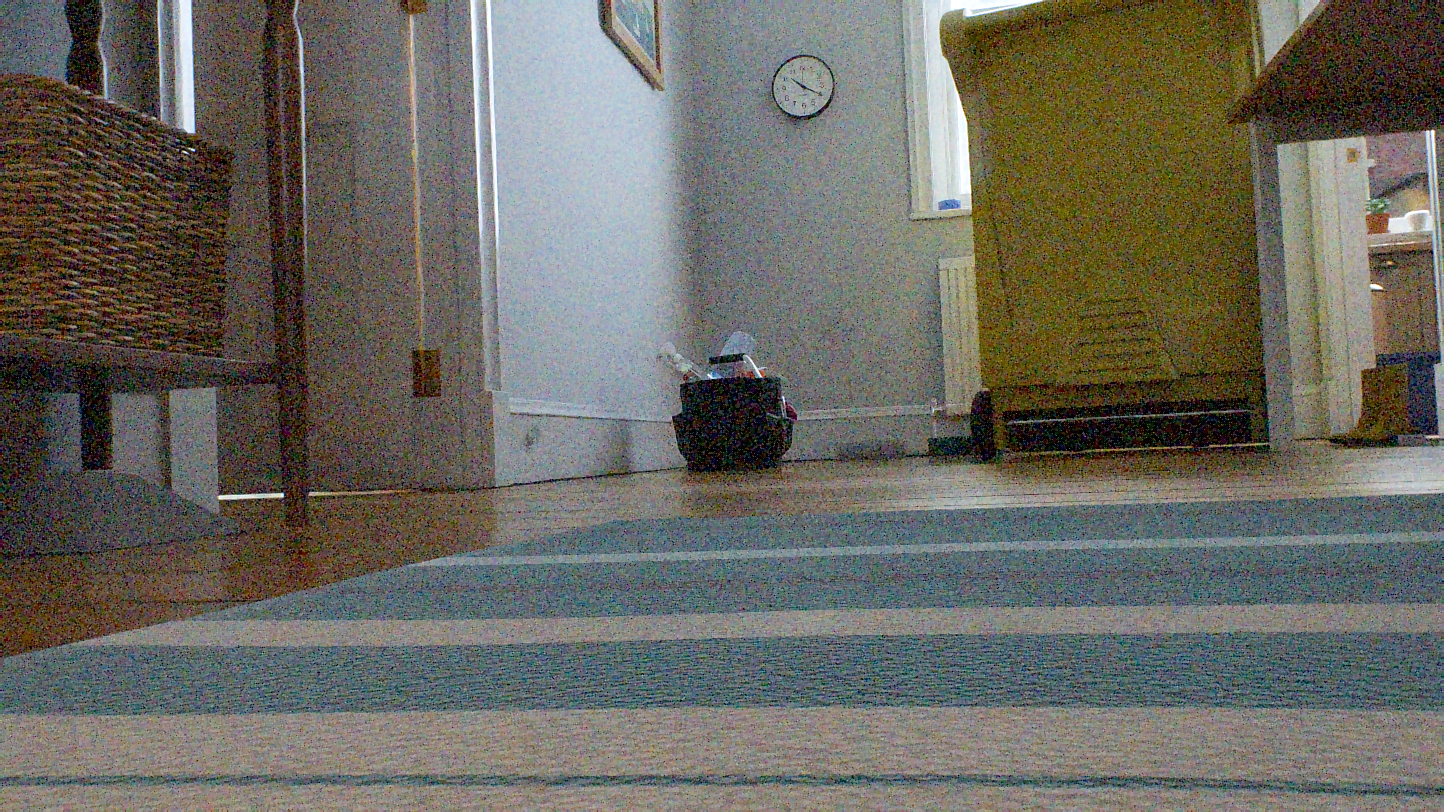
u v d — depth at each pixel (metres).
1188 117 3.053
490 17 2.496
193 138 1.090
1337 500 0.812
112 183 0.988
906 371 4.404
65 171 0.938
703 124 4.594
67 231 0.943
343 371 2.418
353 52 2.413
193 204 1.094
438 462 2.400
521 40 2.736
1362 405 2.992
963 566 0.499
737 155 4.562
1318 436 4.080
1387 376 2.904
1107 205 3.152
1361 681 0.244
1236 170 2.981
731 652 0.313
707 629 0.355
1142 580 0.425
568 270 2.987
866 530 0.729
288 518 1.188
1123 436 3.557
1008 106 3.277
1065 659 0.283
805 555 0.581
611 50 3.486
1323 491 0.990
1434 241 3.096
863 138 4.461
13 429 1.178
